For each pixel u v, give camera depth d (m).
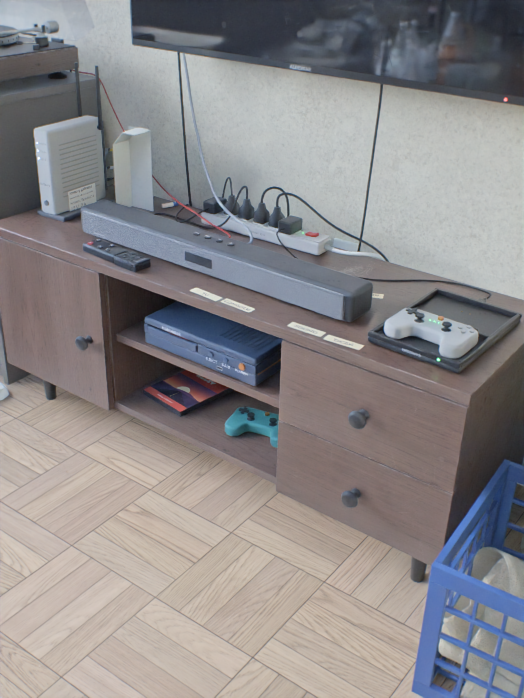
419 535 1.469
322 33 1.631
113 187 2.168
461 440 1.338
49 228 1.891
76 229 1.890
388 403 1.399
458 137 1.675
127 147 1.966
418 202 1.784
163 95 2.104
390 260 1.882
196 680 1.386
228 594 1.559
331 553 1.664
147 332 1.774
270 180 2.001
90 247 1.750
